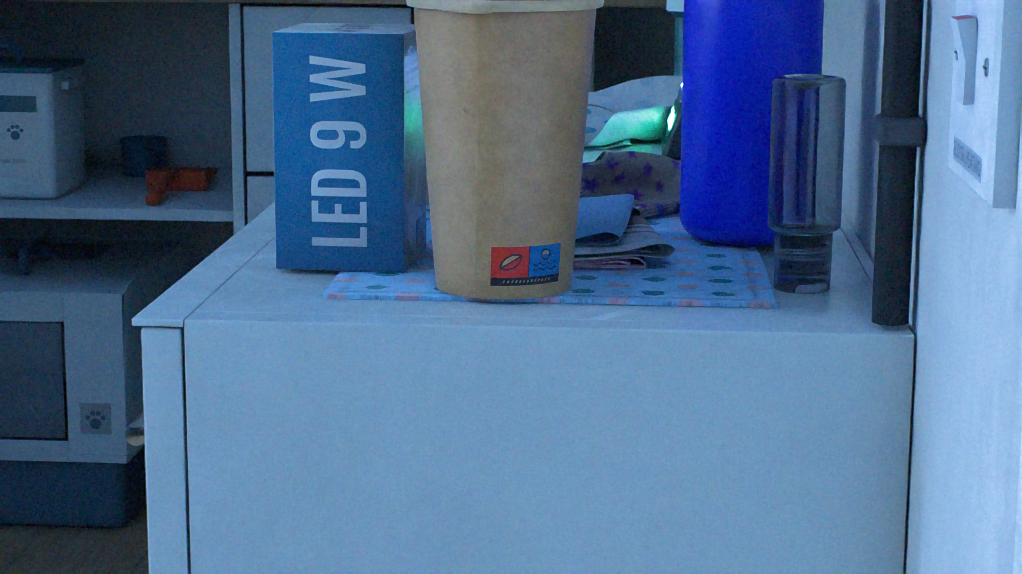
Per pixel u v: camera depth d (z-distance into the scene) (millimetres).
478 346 847
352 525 867
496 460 857
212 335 854
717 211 1014
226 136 3492
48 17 3472
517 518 861
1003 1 605
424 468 860
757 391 842
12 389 3590
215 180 3325
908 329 844
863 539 852
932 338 790
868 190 1031
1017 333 609
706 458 850
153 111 3493
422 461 859
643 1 2888
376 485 863
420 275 944
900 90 817
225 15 3450
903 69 815
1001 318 637
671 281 933
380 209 943
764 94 996
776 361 839
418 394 853
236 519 870
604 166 1131
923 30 834
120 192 3188
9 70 3065
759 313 874
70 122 3173
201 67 3471
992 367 652
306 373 855
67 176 3163
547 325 847
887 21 816
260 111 2972
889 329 844
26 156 3093
